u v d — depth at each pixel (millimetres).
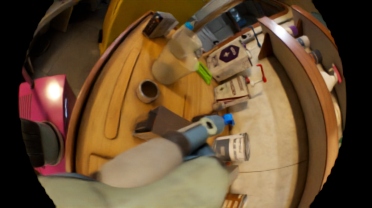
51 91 162
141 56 246
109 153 129
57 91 194
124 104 181
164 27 285
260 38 458
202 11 1403
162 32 329
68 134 76
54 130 138
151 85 232
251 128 406
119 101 171
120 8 396
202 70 456
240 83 392
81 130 105
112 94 167
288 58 220
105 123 142
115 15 432
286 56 230
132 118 184
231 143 290
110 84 169
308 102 150
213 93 480
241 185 315
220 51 504
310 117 141
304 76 144
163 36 351
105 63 169
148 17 327
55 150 105
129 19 552
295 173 137
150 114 146
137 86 214
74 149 82
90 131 117
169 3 570
